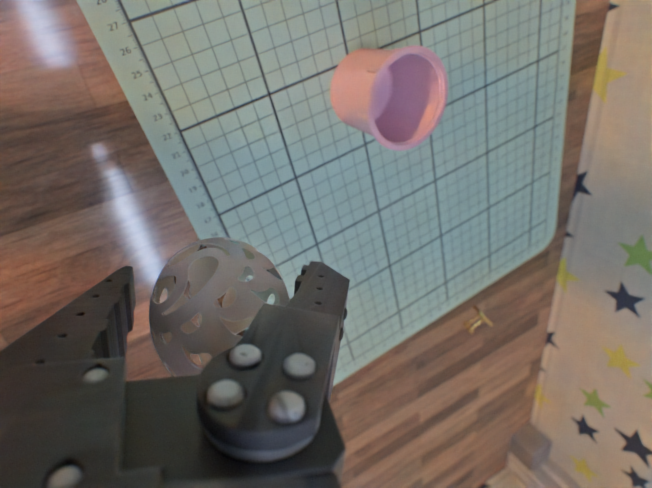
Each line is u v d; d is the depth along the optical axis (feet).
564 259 1.449
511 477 2.018
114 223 0.710
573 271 1.435
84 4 0.564
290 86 0.744
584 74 1.109
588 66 1.104
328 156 0.840
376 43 0.786
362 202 0.931
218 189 0.762
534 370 1.743
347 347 1.114
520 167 1.135
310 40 0.726
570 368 1.616
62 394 0.228
